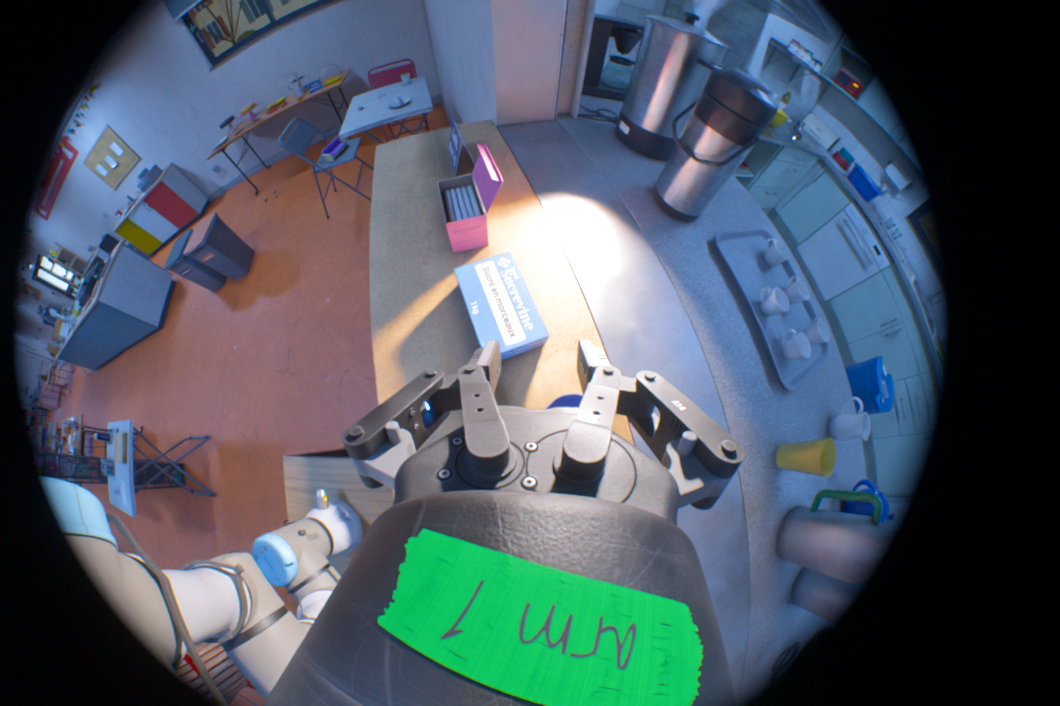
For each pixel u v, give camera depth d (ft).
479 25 1.554
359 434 0.255
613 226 1.680
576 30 1.447
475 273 1.404
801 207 3.836
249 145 6.742
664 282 1.487
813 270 3.950
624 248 1.603
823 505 0.684
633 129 1.847
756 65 2.253
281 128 7.119
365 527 1.340
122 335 4.643
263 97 5.662
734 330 1.314
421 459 0.228
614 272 1.540
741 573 0.708
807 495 0.772
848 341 3.015
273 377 4.594
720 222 1.659
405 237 1.771
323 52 5.184
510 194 1.854
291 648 0.254
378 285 1.638
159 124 3.931
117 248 3.614
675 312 1.405
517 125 2.274
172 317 5.727
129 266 4.183
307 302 5.204
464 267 1.424
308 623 0.414
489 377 0.424
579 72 1.833
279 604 0.358
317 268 5.541
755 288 1.396
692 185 1.354
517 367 1.372
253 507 3.528
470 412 0.269
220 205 7.848
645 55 1.234
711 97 0.855
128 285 4.162
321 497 1.279
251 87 5.092
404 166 2.120
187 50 2.559
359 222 5.960
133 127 3.174
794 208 4.085
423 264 1.667
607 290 1.497
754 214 1.690
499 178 1.221
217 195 8.194
